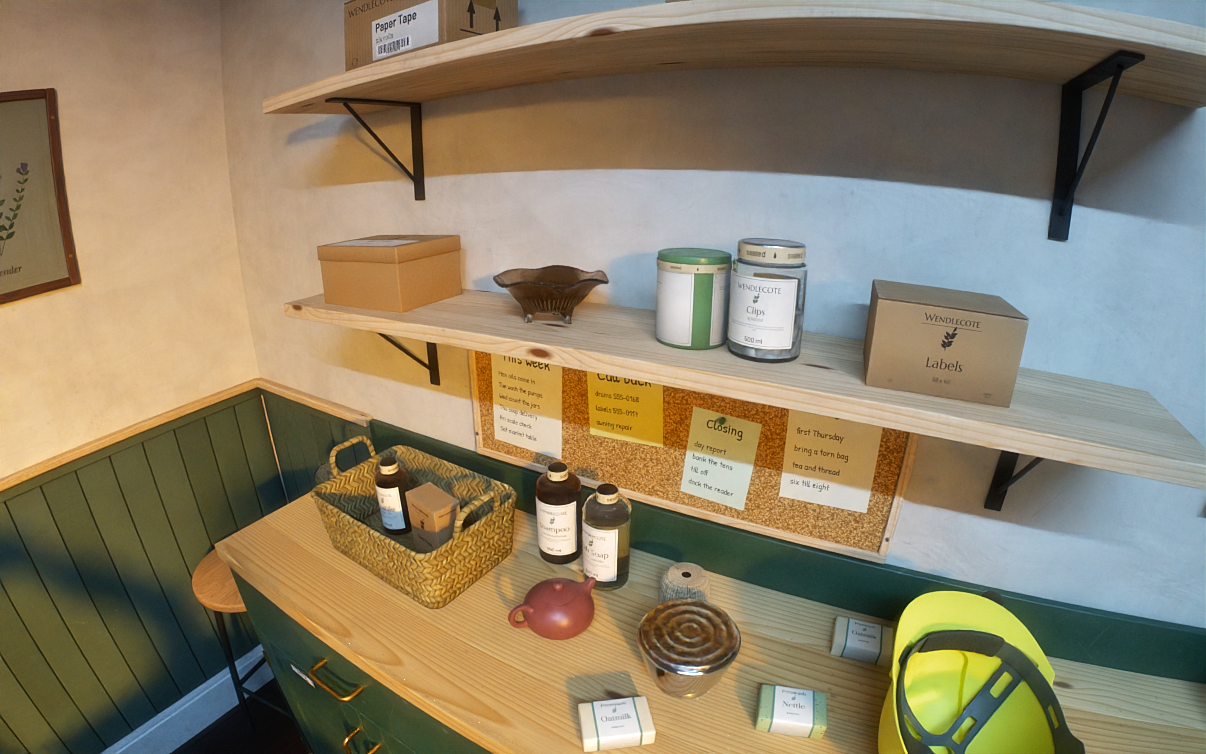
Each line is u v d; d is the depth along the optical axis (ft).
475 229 3.045
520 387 3.182
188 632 4.439
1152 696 1.622
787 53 1.752
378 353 3.827
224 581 3.934
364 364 3.955
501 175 2.846
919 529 2.276
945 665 1.805
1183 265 1.395
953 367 1.539
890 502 2.284
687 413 2.690
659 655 2.017
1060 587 1.965
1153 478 1.148
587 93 2.457
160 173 3.719
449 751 2.264
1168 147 1.310
